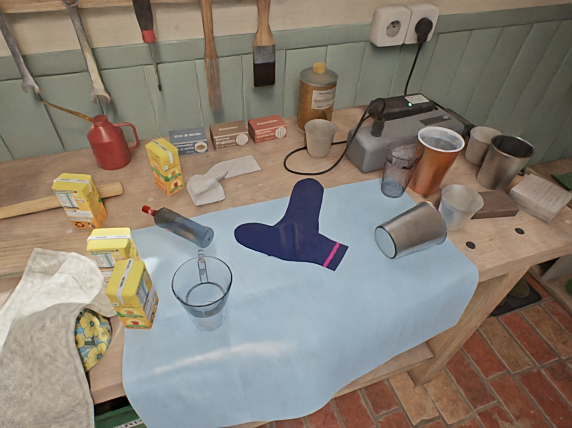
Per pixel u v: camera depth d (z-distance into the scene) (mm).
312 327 560
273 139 927
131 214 733
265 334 557
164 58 810
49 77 762
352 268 644
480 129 870
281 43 872
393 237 622
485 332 1521
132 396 510
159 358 526
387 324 602
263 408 563
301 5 835
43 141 849
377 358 631
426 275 640
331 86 868
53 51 740
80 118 840
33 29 704
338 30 897
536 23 1083
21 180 798
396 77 1051
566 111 1428
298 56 909
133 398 512
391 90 1077
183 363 524
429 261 663
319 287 619
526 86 1258
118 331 556
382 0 889
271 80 863
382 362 650
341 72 981
